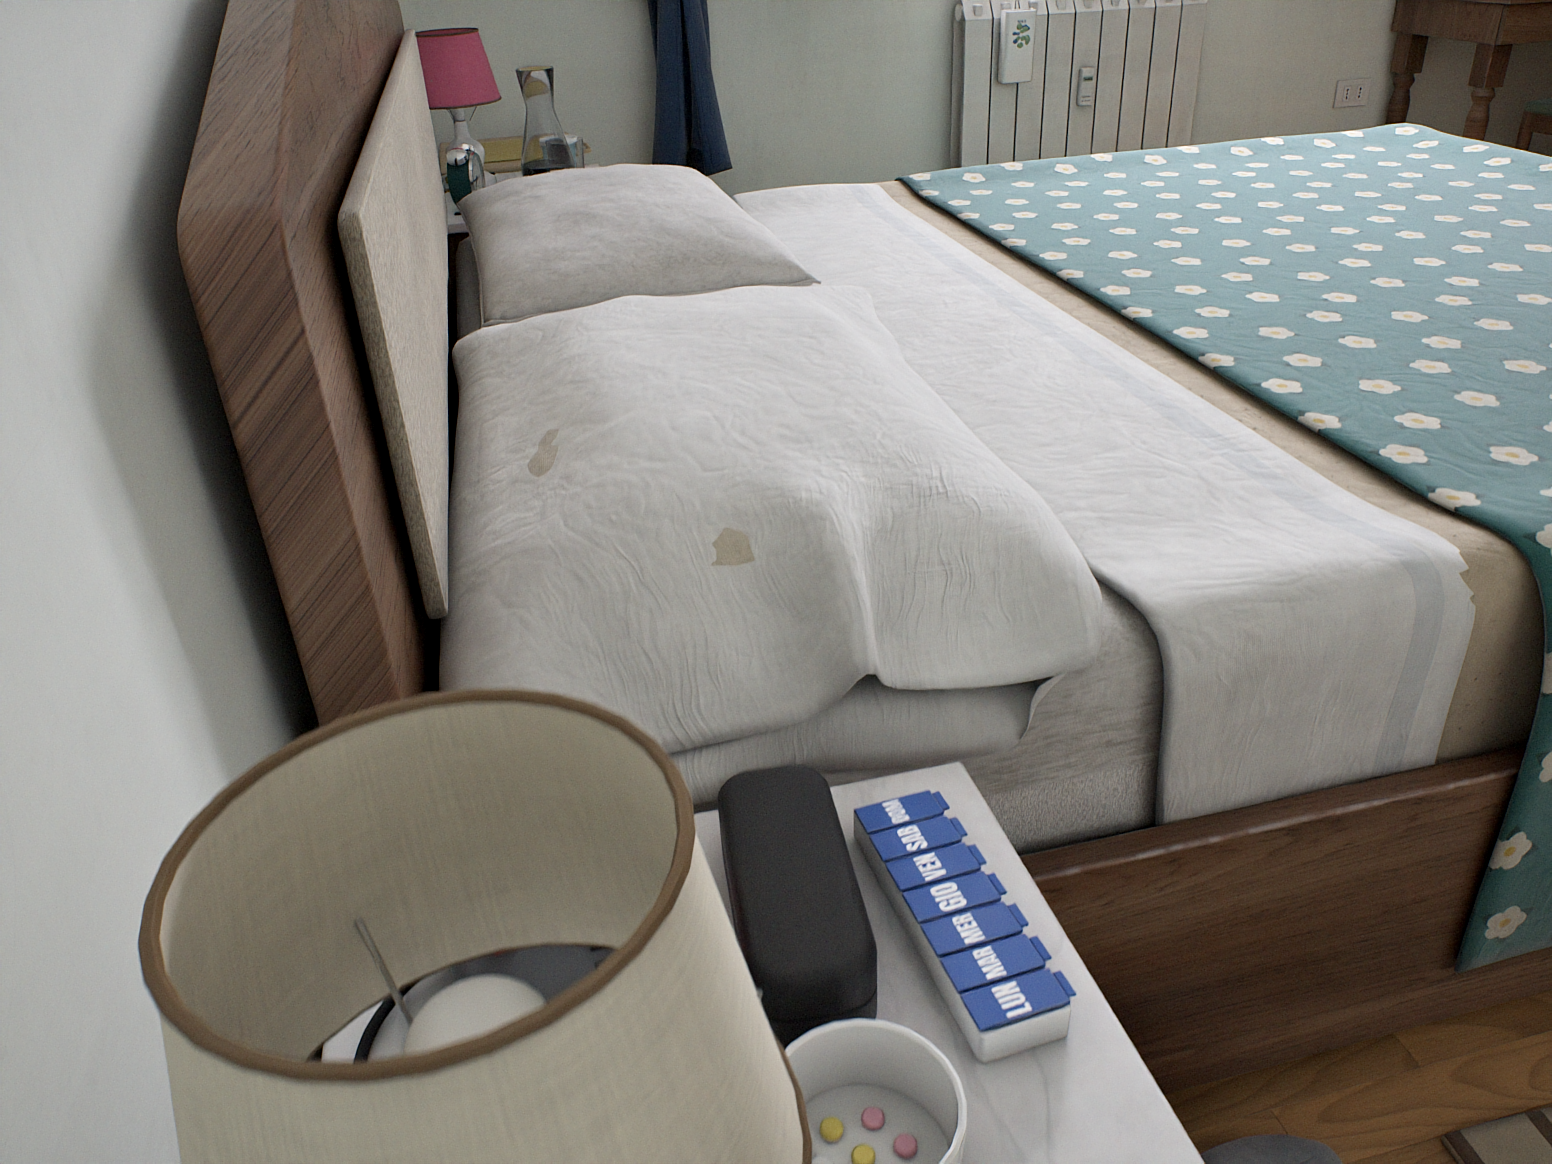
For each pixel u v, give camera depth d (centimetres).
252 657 66.8
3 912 34.5
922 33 320.7
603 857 39.1
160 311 59.9
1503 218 183.3
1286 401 123.4
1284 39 346.0
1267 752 95.0
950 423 105.2
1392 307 148.6
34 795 37.7
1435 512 102.6
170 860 29.0
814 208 211.4
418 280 105.2
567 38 300.4
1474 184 203.3
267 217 56.6
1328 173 215.5
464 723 35.2
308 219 64.8
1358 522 100.1
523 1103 24.9
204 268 56.1
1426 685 96.1
